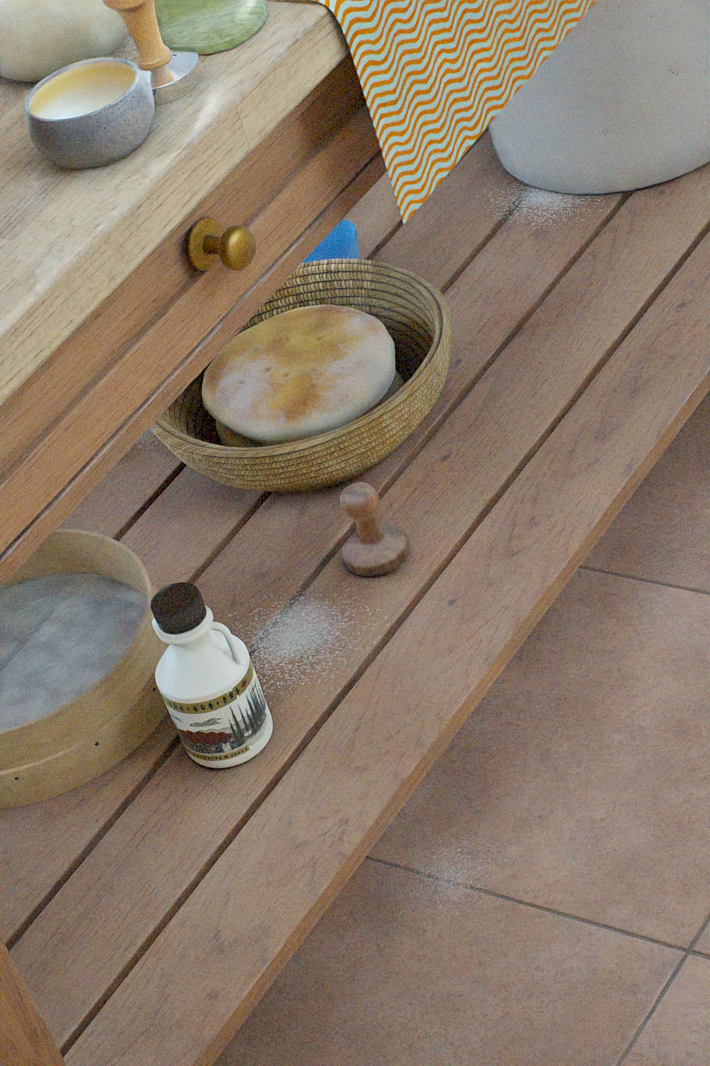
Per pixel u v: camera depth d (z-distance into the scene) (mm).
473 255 2703
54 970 2063
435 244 2727
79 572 2401
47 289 1611
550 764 2386
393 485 2431
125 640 2312
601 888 2255
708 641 2458
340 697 2233
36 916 2127
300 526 2419
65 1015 2023
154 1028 1989
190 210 1712
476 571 2305
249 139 1749
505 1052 2144
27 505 1700
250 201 1851
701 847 2262
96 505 2526
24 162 1734
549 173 2724
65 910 2112
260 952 2022
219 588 2380
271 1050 2210
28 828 2198
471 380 2530
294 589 2351
